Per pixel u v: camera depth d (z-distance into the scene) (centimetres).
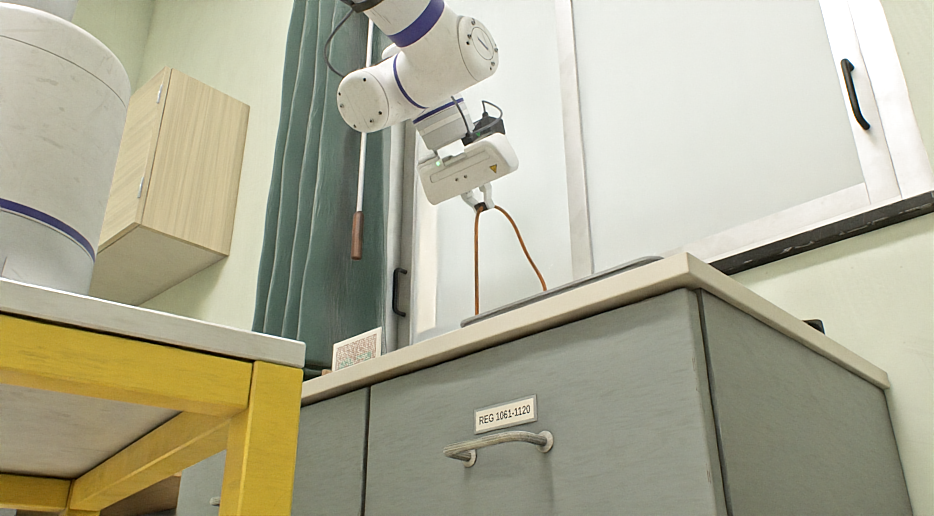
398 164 190.2
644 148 138.8
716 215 124.5
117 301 251.0
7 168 56.6
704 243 123.3
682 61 139.1
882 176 107.6
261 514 42.9
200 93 232.3
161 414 56.7
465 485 76.0
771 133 122.4
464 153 144.8
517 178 163.5
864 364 89.9
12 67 59.5
